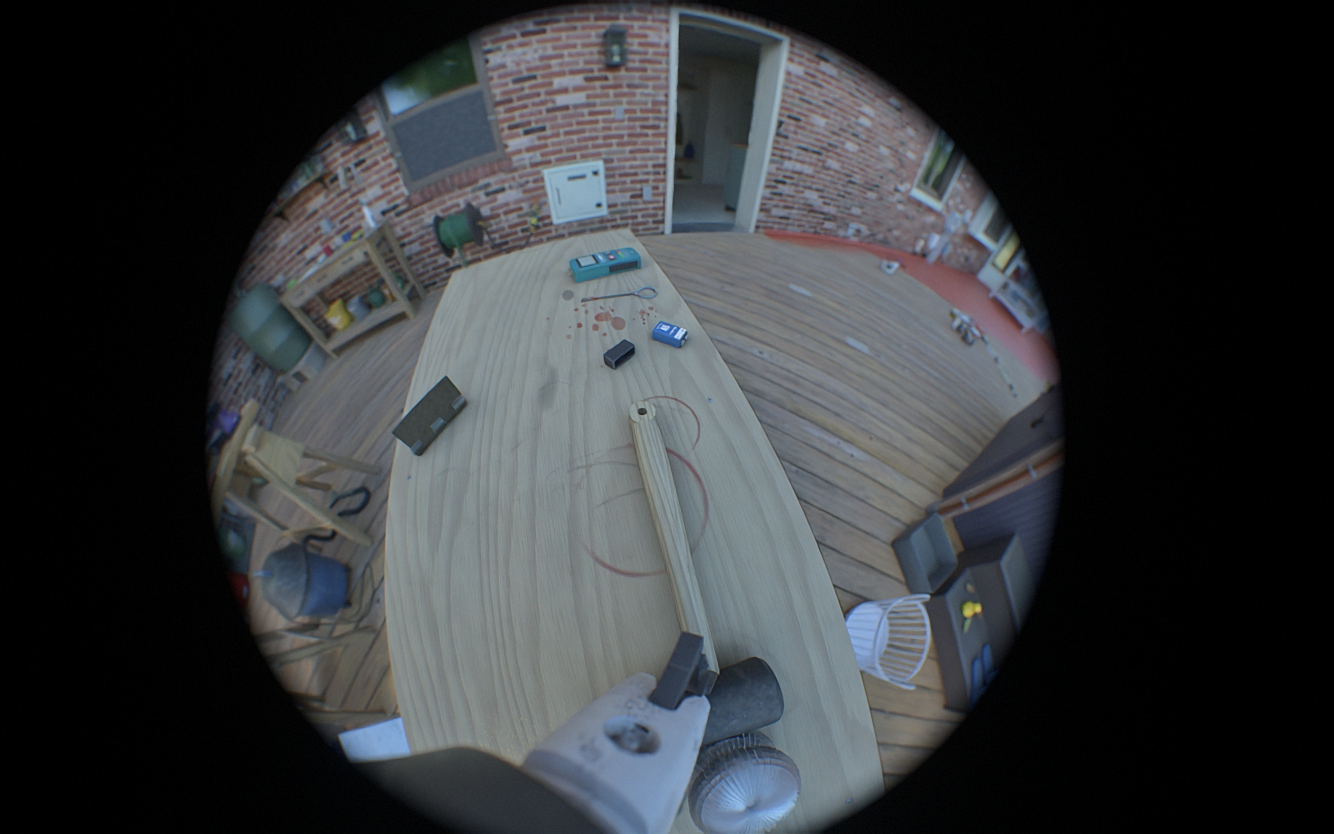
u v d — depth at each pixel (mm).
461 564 238
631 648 203
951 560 727
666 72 1033
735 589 225
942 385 1378
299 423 1382
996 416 1225
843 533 959
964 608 533
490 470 290
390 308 1681
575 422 318
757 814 74
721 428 309
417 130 931
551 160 1521
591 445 303
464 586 227
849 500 1028
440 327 439
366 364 1636
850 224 2407
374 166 964
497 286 495
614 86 1098
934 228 2339
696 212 2786
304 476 870
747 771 98
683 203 3006
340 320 1572
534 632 209
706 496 271
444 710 159
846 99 1059
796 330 1589
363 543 915
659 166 1756
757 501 265
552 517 264
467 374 368
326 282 1195
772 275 1957
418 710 153
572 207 1917
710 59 1968
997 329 2069
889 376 1402
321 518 716
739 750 119
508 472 289
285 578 492
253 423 1165
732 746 130
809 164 1762
